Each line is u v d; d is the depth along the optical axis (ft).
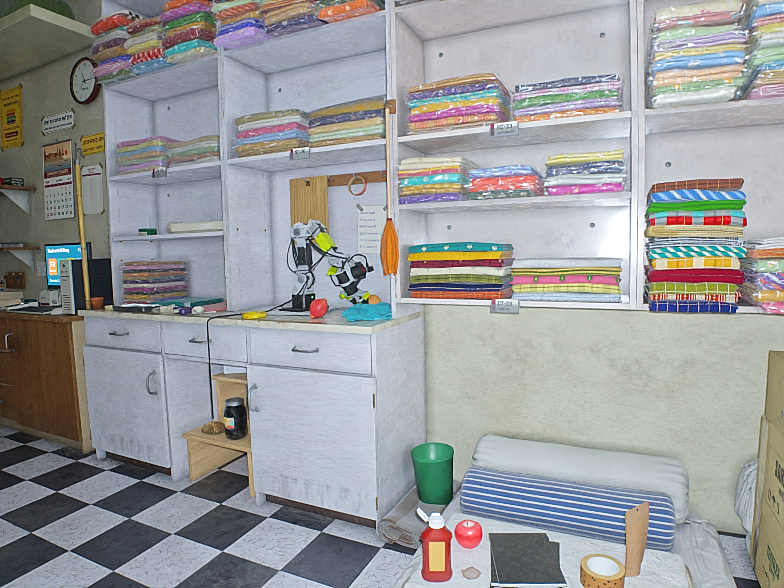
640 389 5.853
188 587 4.866
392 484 6.051
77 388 8.137
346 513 6.110
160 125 8.781
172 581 4.955
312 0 6.031
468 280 5.655
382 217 7.063
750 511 4.849
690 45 4.231
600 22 5.649
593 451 5.769
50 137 10.276
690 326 5.568
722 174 5.276
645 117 4.802
